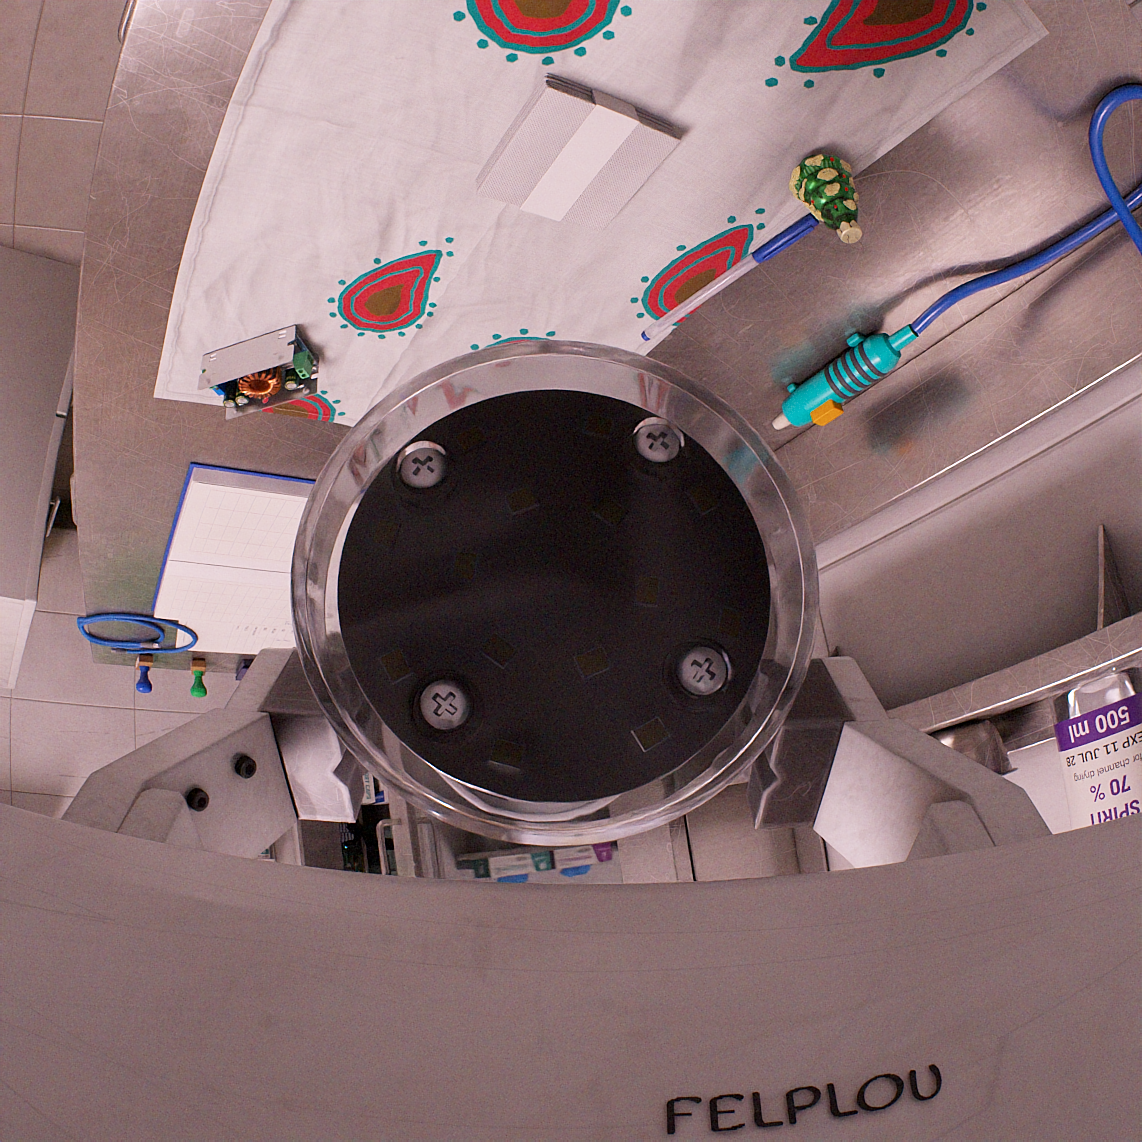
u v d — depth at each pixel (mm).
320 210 344
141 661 961
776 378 564
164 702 2105
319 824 2108
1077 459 439
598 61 283
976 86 293
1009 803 66
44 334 1156
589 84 297
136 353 410
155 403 463
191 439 515
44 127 891
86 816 60
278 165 308
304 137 296
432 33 256
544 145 313
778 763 86
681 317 467
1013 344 473
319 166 316
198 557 679
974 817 65
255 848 83
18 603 1011
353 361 471
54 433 1132
